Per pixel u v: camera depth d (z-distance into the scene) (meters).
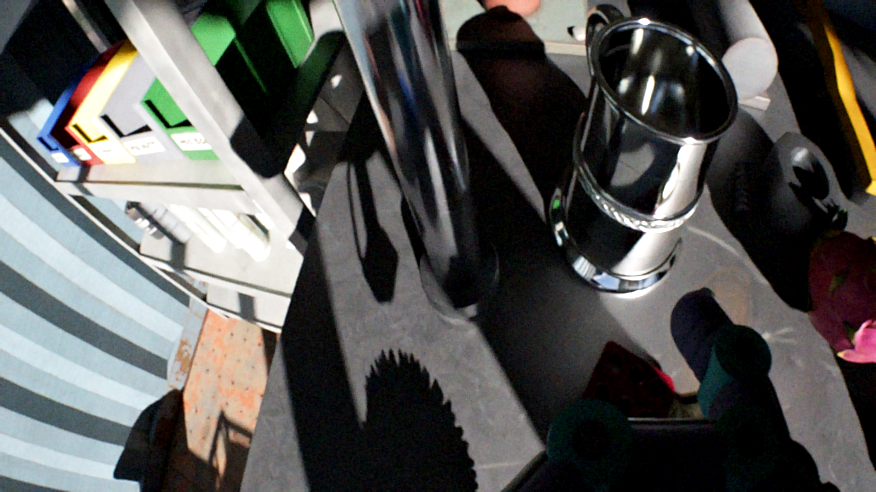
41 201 0.686
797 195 0.181
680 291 0.219
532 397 0.217
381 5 0.082
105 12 0.722
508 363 0.230
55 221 0.739
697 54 0.155
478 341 0.240
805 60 0.271
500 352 0.234
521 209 0.275
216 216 0.677
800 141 0.196
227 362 1.293
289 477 0.224
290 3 0.448
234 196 0.411
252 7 0.490
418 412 0.229
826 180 0.178
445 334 0.248
